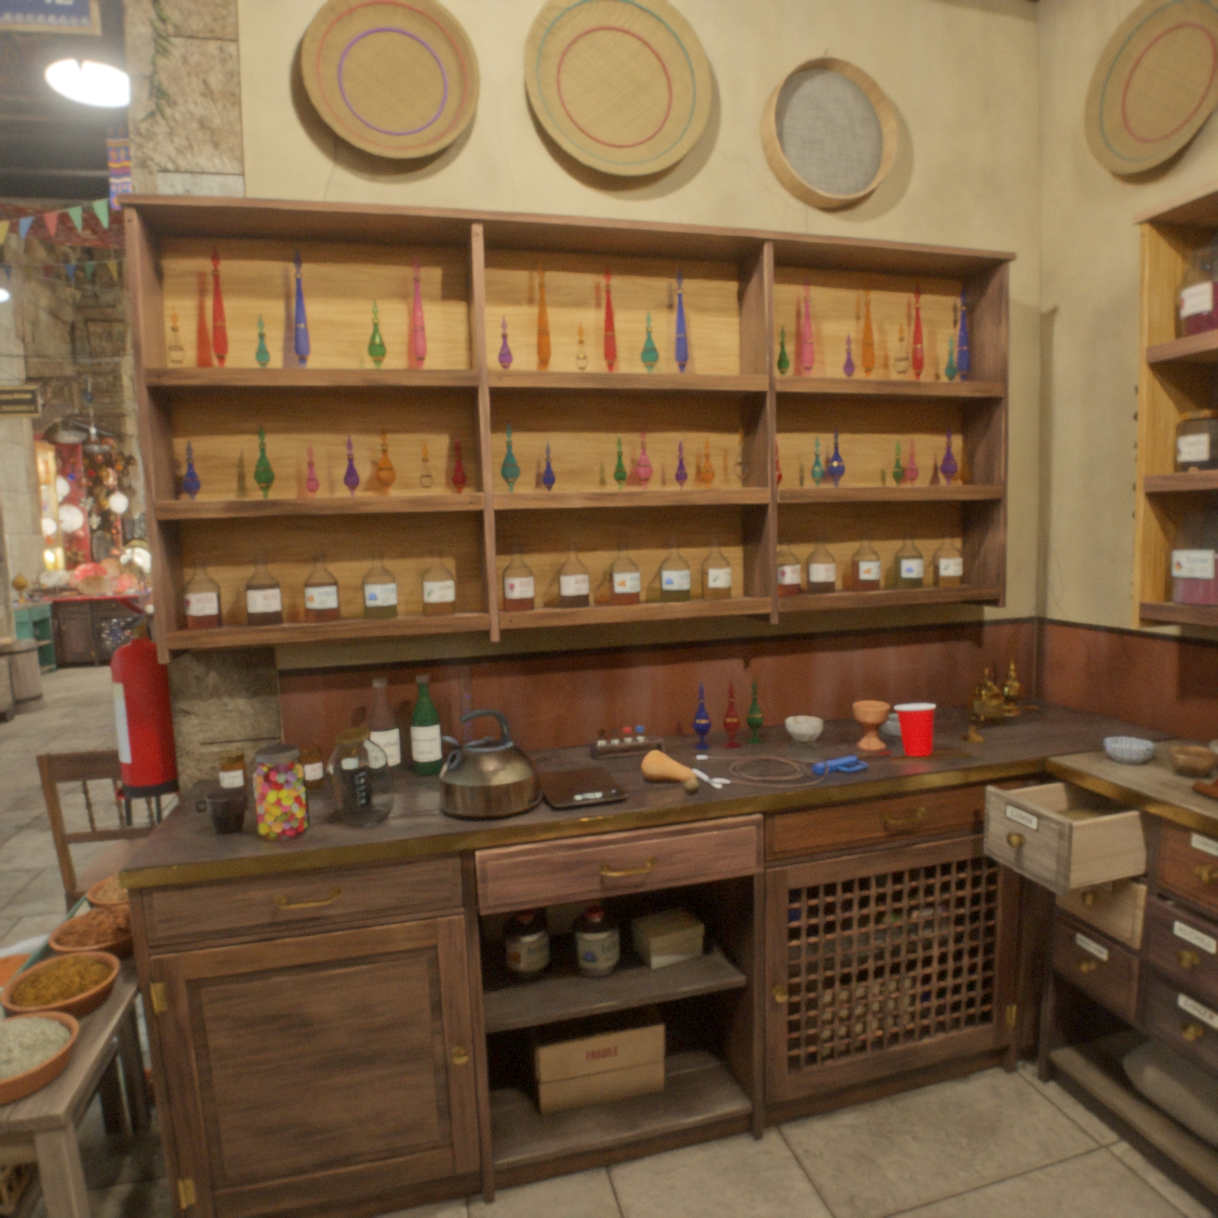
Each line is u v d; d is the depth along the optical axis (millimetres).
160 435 1674
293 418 1826
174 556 1734
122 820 2157
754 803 1655
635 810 1596
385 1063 1533
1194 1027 1485
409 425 1894
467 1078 1576
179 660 1826
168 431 1733
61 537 10213
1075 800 1804
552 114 1882
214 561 1812
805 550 2194
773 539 1983
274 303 1790
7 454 8782
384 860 1491
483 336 1755
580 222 1769
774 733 2144
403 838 1481
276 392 1785
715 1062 1927
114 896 1663
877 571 2128
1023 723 2149
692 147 2016
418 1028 1543
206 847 1451
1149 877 1595
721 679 2182
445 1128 1585
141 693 1882
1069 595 2303
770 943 1724
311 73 1710
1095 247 2125
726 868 1618
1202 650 1901
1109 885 1684
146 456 1605
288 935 1462
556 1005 1686
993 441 2166
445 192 1874
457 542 1950
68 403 9564
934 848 1812
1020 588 2411
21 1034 1136
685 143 1941
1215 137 1766
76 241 6723
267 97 1753
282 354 1806
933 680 2361
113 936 1492
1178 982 1531
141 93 1689
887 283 2180
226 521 1810
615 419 2021
